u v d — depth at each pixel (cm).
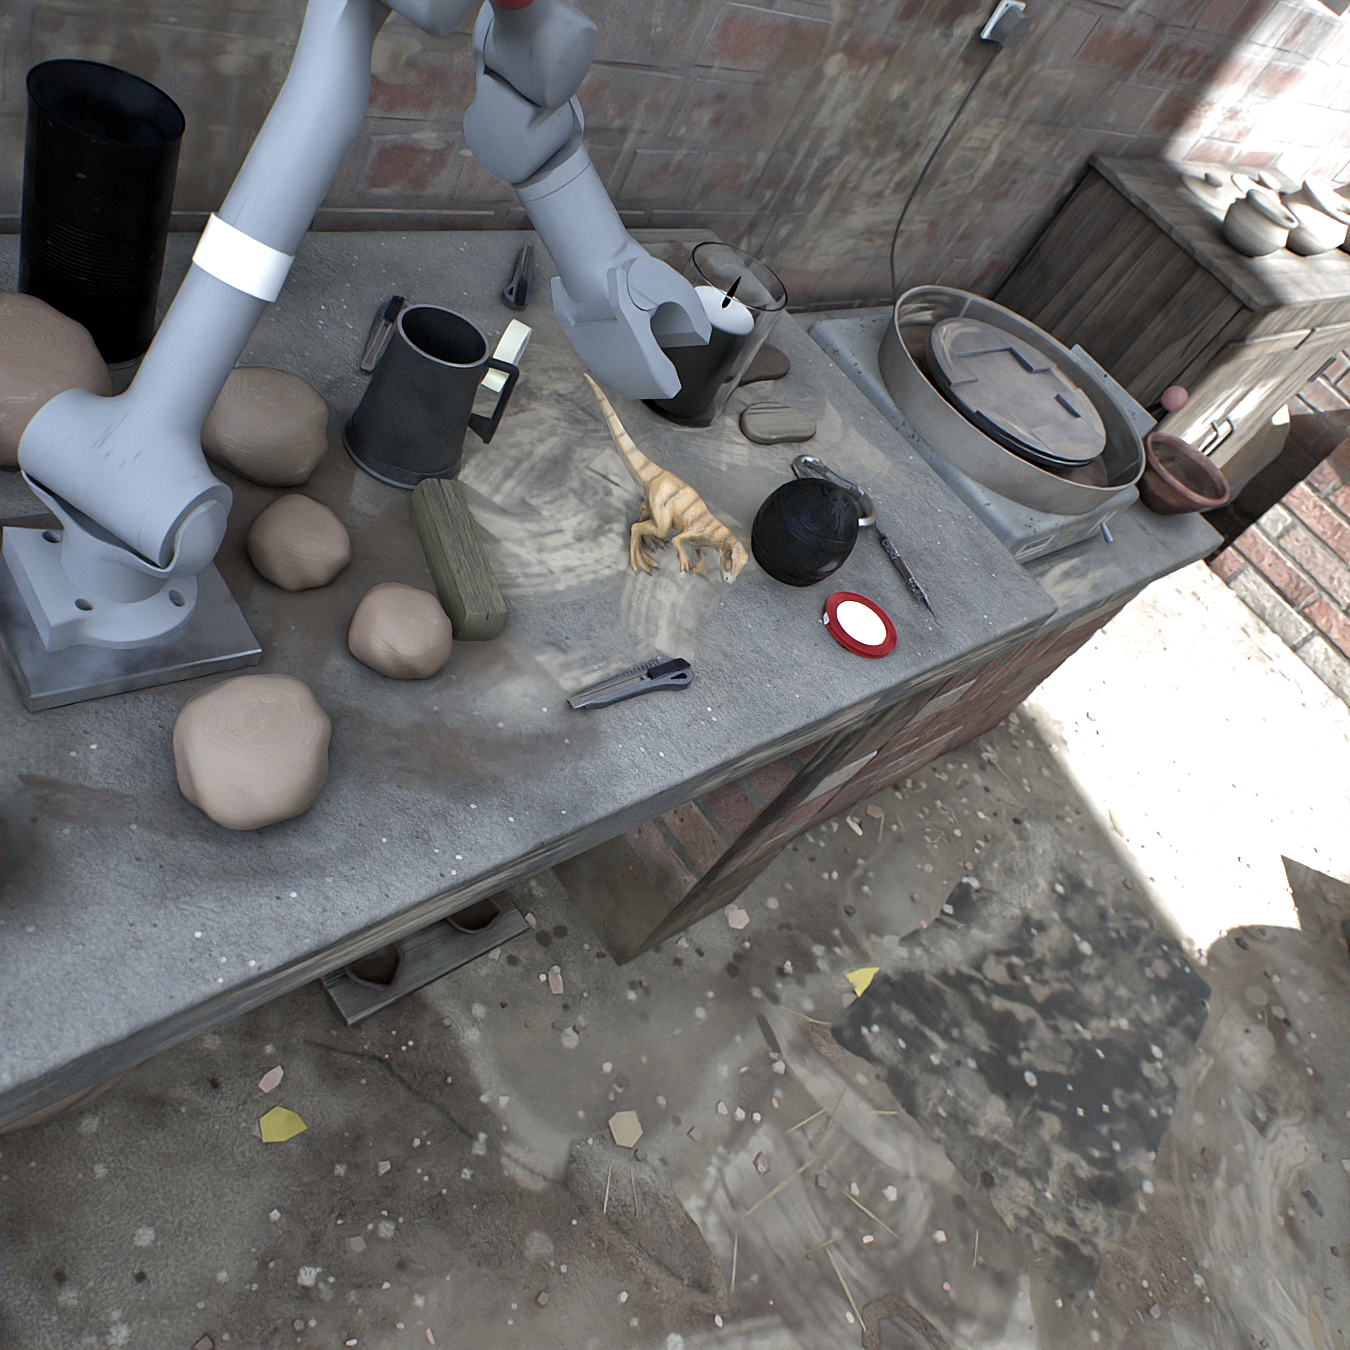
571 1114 156.3
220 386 70.7
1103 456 178.0
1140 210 207.6
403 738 84.9
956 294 178.4
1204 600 326.4
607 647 99.8
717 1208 157.1
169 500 69.6
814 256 183.6
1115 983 216.6
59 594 74.6
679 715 98.5
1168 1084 206.6
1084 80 189.7
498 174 91.3
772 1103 170.5
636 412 123.1
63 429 69.6
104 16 92.7
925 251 203.9
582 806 88.2
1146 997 217.8
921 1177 173.6
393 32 108.9
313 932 73.0
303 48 63.4
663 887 160.2
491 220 135.6
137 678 76.8
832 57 147.9
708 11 130.1
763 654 108.0
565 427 116.2
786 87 148.0
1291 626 329.4
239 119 106.6
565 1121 155.4
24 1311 118.7
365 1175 140.5
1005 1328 164.5
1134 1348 171.5
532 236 135.9
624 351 99.3
